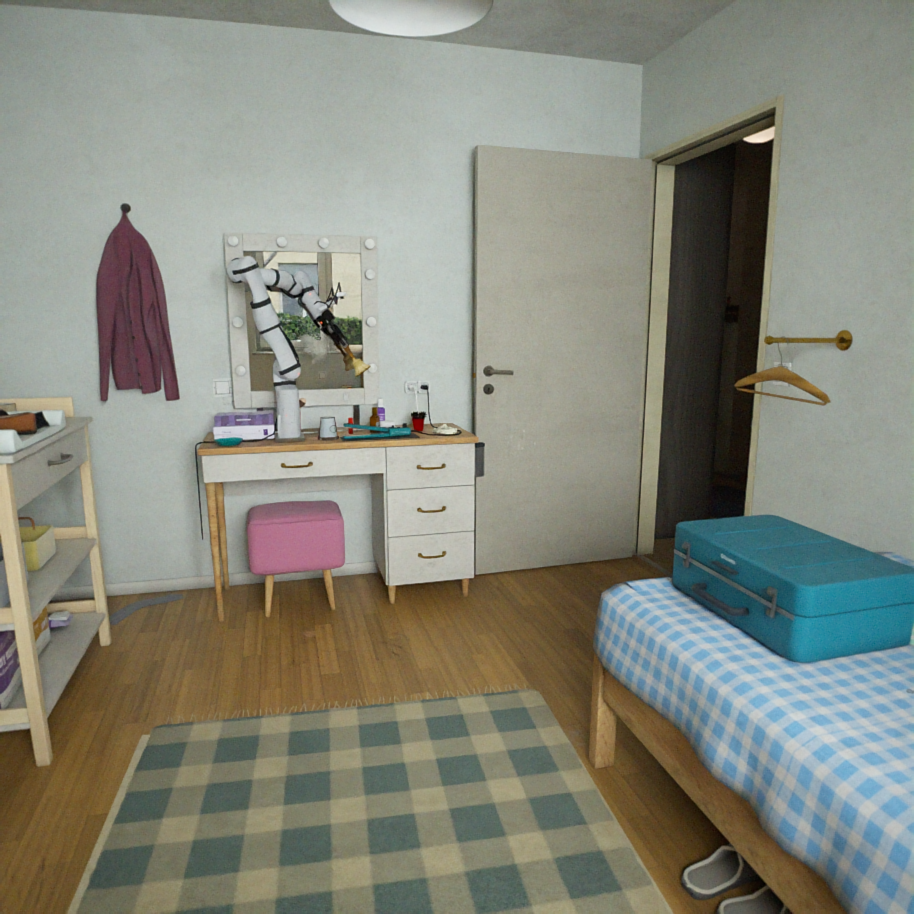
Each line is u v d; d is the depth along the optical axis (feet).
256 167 9.503
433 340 10.634
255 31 9.161
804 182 7.534
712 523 5.520
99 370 9.484
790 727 3.691
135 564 10.119
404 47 9.692
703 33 9.101
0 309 9.016
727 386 17.908
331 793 5.790
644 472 11.617
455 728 6.753
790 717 3.750
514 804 5.656
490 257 10.007
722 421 18.193
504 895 4.726
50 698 6.432
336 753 6.345
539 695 7.361
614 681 5.758
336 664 8.074
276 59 9.297
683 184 11.557
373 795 5.767
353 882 4.839
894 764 3.314
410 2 4.440
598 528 11.438
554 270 10.336
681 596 5.457
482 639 8.726
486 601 9.934
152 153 9.131
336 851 5.134
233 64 9.172
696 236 11.807
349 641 8.668
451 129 10.086
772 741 3.706
